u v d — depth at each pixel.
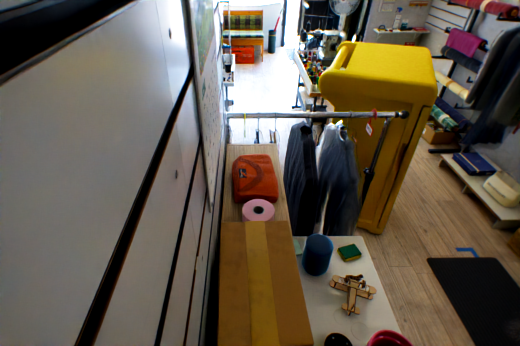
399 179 2.116
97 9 0.154
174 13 0.264
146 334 0.183
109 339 0.133
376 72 1.858
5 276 0.076
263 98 4.660
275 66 5.842
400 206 2.762
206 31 0.454
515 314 1.958
